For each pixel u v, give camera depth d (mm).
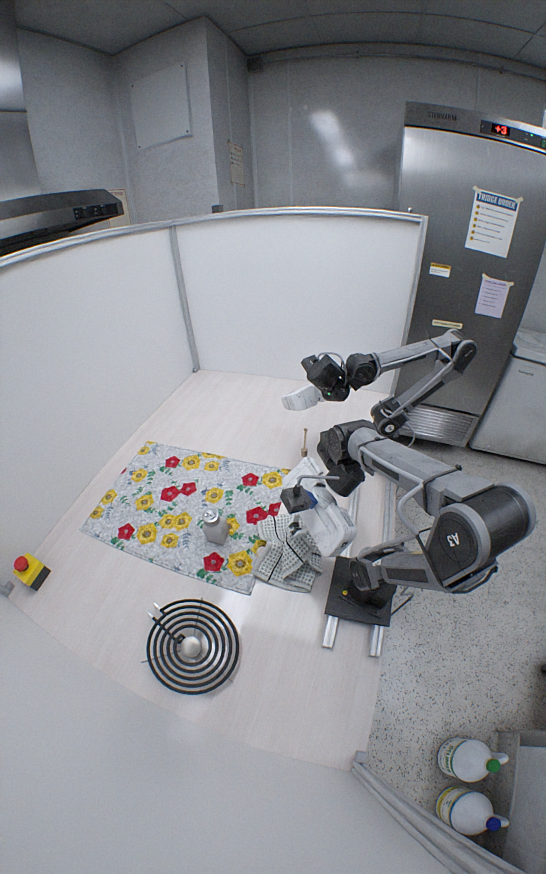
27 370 556
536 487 1583
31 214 624
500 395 1516
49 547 649
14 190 630
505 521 192
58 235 1056
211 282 1034
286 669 461
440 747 686
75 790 82
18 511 581
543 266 1327
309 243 841
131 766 144
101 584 584
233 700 418
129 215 1429
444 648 985
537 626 954
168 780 146
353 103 1083
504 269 991
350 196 1527
